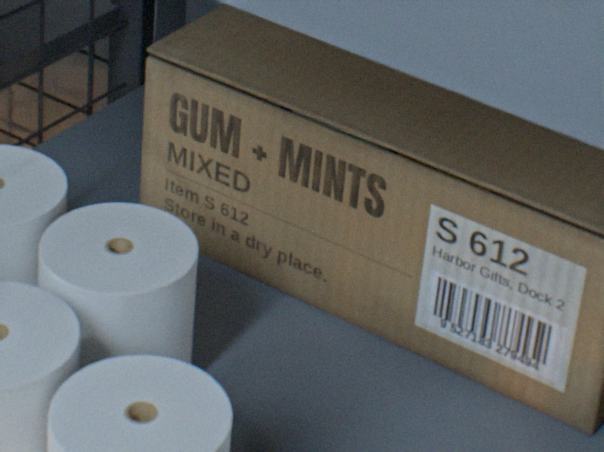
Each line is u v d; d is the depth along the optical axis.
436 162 0.852
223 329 0.907
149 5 1.154
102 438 0.705
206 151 0.936
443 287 0.876
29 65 1.093
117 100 1.121
